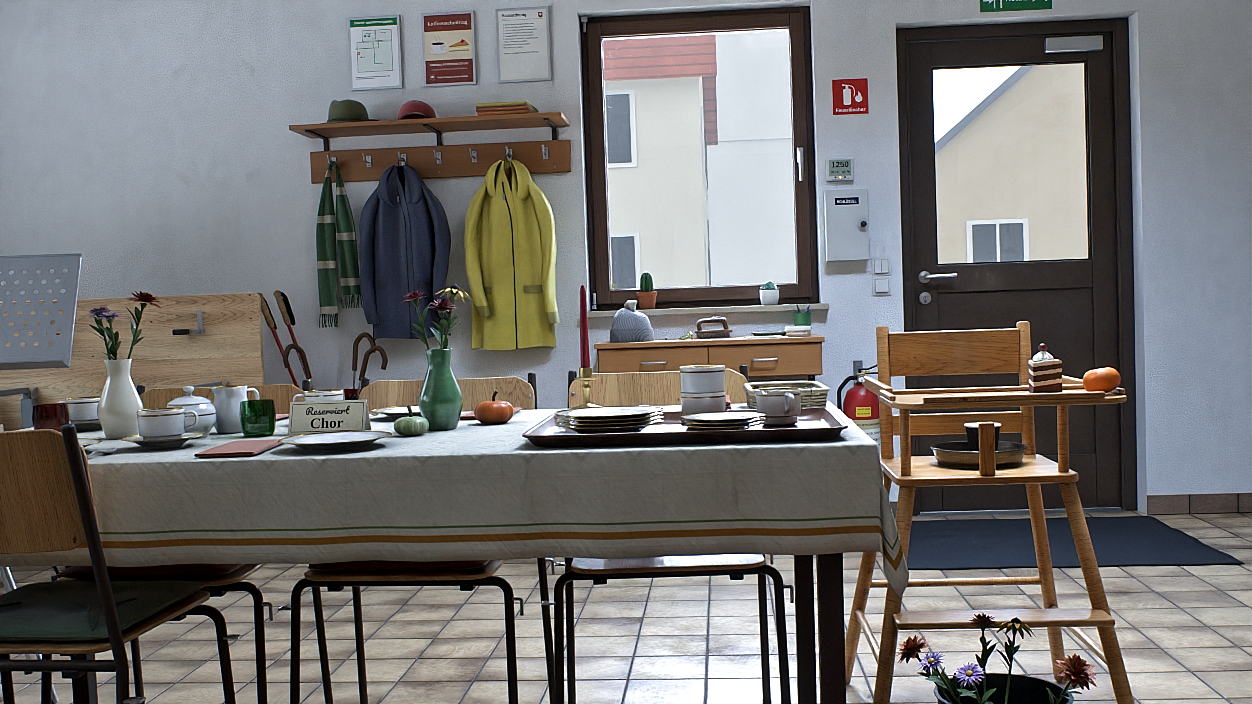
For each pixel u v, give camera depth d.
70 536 1.849
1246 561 4.118
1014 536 4.669
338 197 5.186
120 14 5.282
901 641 3.321
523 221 5.068
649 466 1.862
